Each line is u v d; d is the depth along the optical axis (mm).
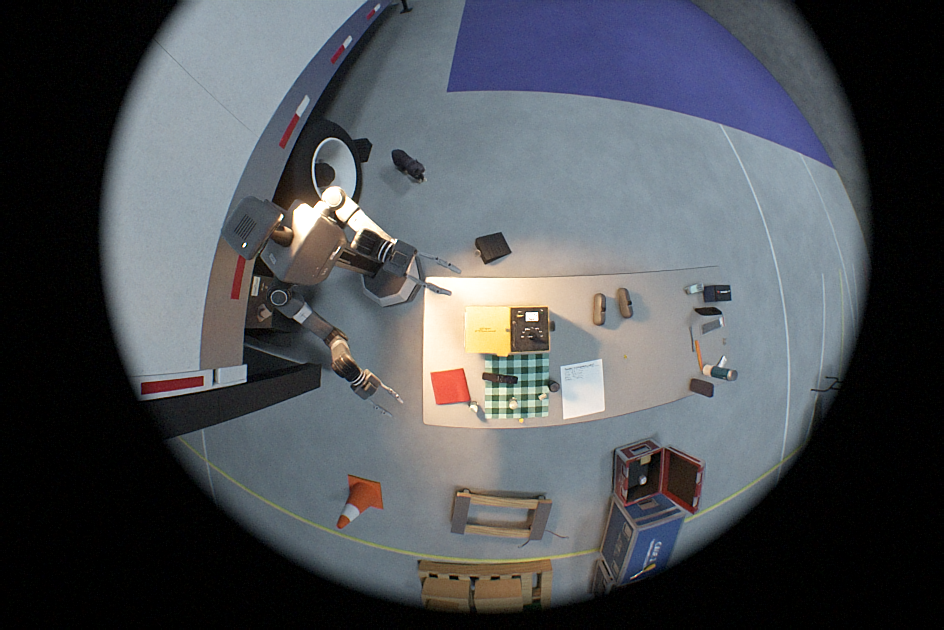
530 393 902
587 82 2645
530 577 731
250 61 684
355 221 817
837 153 2222
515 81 2632
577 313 1021
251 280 860
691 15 4621
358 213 821
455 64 2809
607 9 3856
